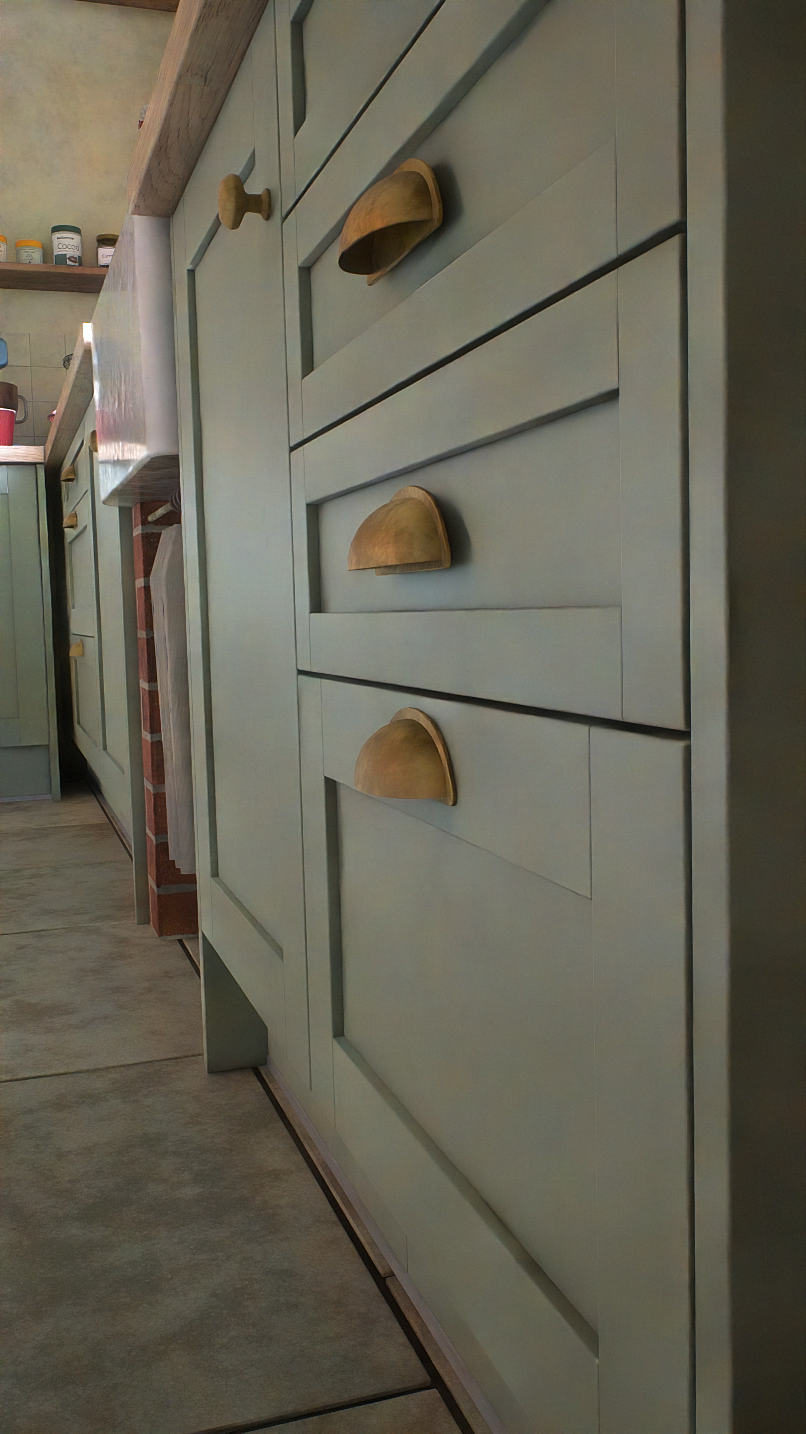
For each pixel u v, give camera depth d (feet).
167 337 4.075
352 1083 2.387
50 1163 3.550
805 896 1.136
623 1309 1.345
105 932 6.139
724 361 1.073
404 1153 2.087
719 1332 1.160
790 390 1.094
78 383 6.820
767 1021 1.132
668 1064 1.225
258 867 3.298
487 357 1.571
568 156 1.386
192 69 2.933
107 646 7.349
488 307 1.559
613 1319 1.369
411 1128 2.067
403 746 1.821
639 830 1.256
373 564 1.801
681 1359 1.230
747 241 1.070
